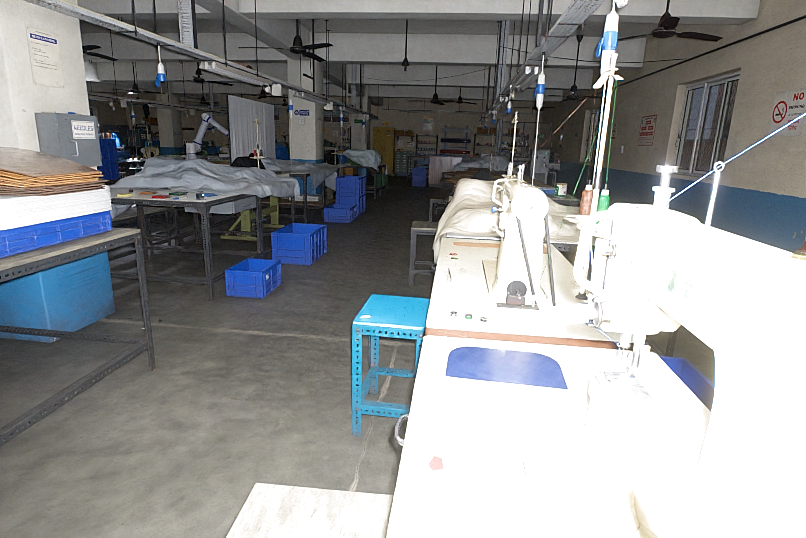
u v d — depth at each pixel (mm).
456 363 985
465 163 9725
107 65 11776
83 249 1944
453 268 1755
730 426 260
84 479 1657
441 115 17346
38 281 2640
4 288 2680
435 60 7979
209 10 5080
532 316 1282
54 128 2529
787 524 195
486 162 9713
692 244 355
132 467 1730
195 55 3874
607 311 497
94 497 1576
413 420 779
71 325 2875
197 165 4296
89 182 1946
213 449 1852
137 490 1617
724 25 5247
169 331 2962
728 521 215
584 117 11075
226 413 2100
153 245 4537
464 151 17185
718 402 277
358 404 1935
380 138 17350
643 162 7387
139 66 11689
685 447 728
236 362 2585
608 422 538
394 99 17395
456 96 13929
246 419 2061
